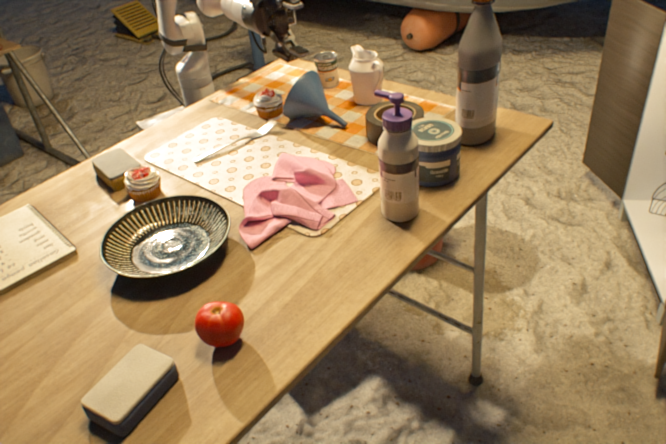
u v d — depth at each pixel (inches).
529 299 72.19
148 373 28.88
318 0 176.36
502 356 65.84
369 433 59.96
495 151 43.95
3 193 105.72
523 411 60.11
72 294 36.11
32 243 40.07
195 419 28.01
